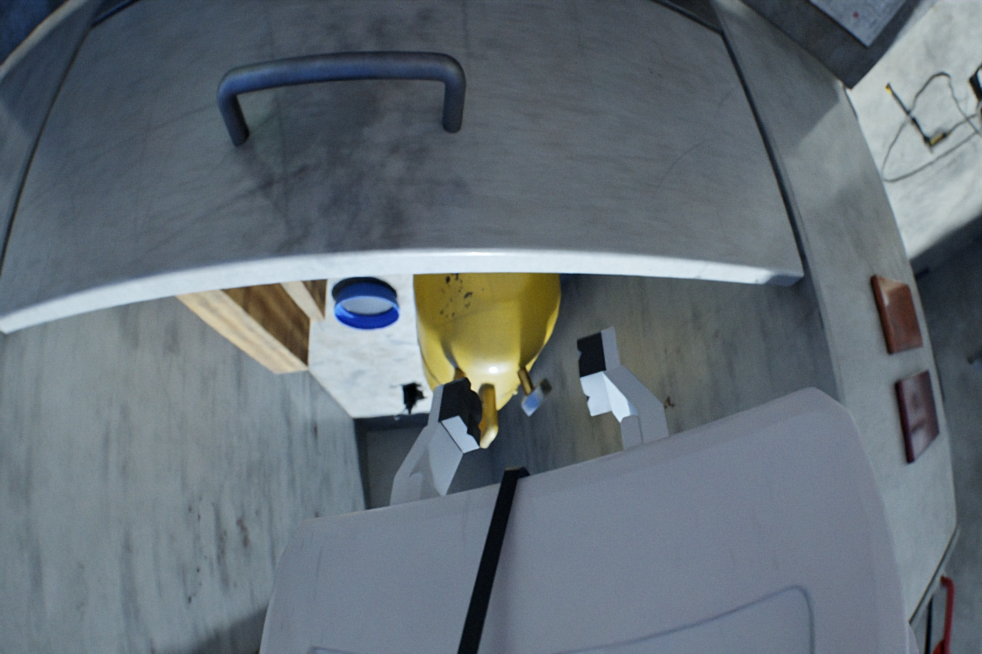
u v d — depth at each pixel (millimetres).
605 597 76
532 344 554
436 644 79
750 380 435
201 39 163
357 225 191
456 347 509
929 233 2696
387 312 928
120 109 120
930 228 2597
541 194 242
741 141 357
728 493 80
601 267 264
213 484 488
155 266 130
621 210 264
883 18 426
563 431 1095
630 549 81
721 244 299
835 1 422
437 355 544
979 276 2988
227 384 579
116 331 239
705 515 79
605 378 123
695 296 529
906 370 414
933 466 406
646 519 83
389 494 2202
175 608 301
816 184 405
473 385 587
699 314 523
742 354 446
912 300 462
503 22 273
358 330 990
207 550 431
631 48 326
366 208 195
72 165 89
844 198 440
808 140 434
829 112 518
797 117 439
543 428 1290
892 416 364
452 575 88
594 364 126
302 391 1078
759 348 419
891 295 416
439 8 253
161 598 273
